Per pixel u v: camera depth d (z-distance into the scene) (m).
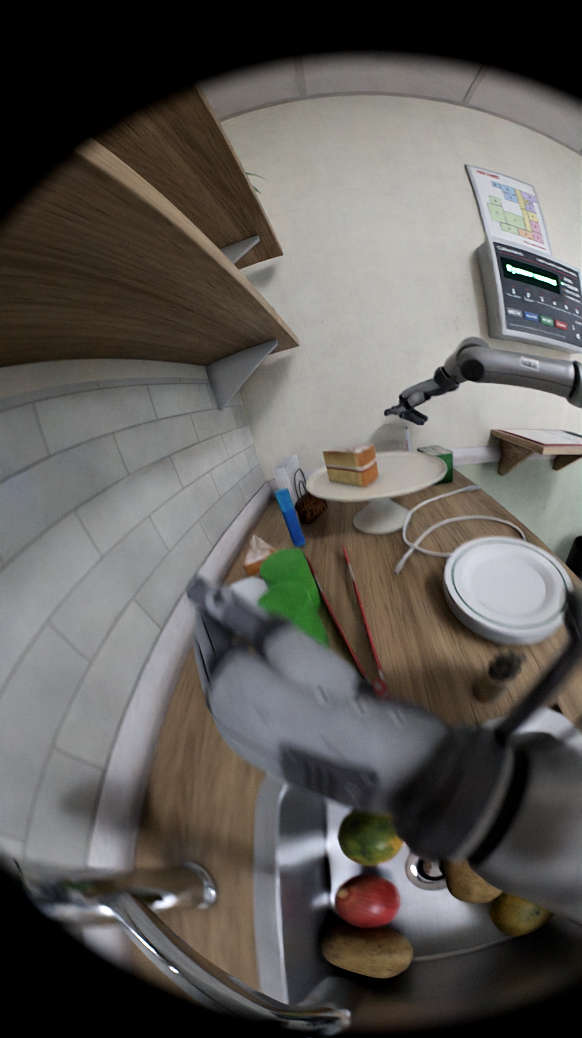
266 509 0.677
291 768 0.065
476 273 0.377
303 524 0.550
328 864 0.118
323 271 0.377
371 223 0.281
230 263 0.111
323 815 0.178
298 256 0.336
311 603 0.238
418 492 0.601
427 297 0.440
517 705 0.066
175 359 0.263
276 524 0.576
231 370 0.394
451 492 0.562
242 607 0.109
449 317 0.476
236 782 0.136
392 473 0.431
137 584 0.211
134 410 0.203
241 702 0.073
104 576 0.162
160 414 0.259
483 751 0.056
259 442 0.657
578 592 0.058
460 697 0.196
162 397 0.257
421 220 0.270
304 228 0.275
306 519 0.533
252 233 0.191
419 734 0.068
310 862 0.102
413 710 0.080
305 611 0.222
